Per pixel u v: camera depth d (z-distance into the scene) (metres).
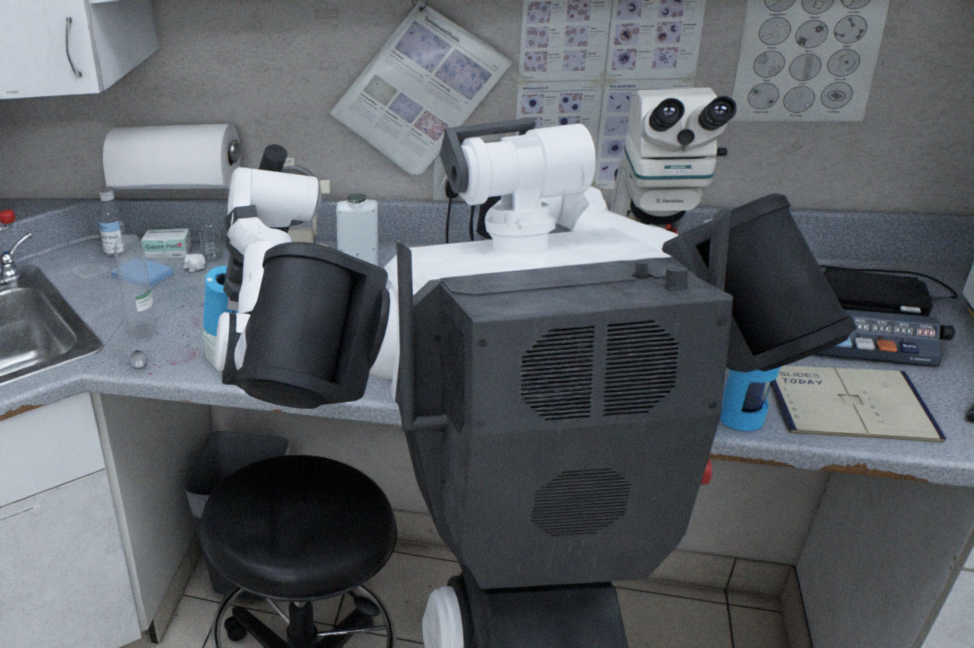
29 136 2.206
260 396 0.890
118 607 2.084
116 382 1.691
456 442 0.774
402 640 2.146
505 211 0.826
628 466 0.715
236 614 2.204
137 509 2.046
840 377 1.293
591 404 0.689
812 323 0.747
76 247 2.236
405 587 2.282
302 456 1.852
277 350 0.842
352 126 1.831
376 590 2.293
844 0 1.359
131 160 1.949
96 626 2.090
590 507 0.747
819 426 1.217
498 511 0.759
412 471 2.287
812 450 1.195
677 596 2.087
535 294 0.715
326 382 0.837
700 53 1.500
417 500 2.332
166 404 2.147
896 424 1.187
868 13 1.353
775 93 1.480
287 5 1.767
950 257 1.472
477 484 0.744
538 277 0.751
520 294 0.721
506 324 0.677
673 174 1.221
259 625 2.139
